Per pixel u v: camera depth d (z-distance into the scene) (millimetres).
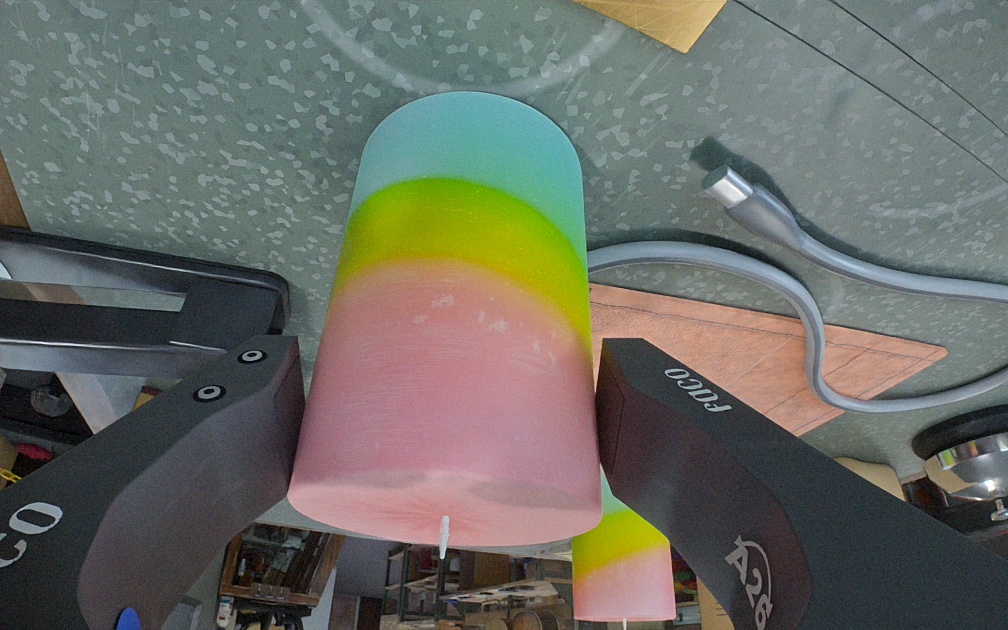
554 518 111
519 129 137
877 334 232
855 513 68
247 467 94
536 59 134
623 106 144
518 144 134
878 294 209
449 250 113
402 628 5532
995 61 120
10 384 1854
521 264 115
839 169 157
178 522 80
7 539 58
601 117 147
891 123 141
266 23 127
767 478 75
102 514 64
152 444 77
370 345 105
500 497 98
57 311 188
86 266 204
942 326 226
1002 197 159
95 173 171
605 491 363
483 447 92
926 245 182
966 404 296
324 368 111
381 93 144
